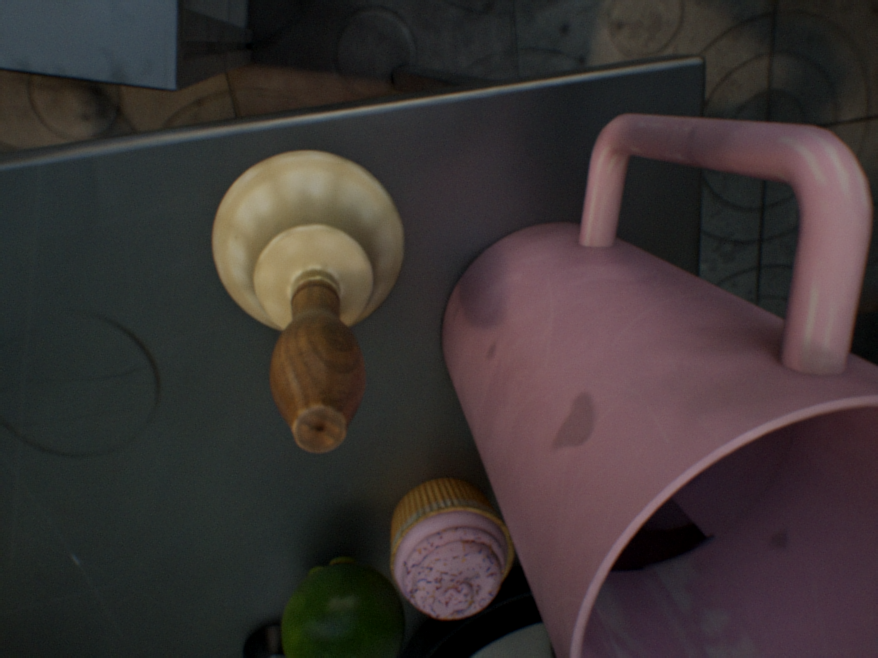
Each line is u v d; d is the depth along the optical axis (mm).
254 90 971
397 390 343
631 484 156
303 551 369
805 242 154
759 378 160
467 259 324
